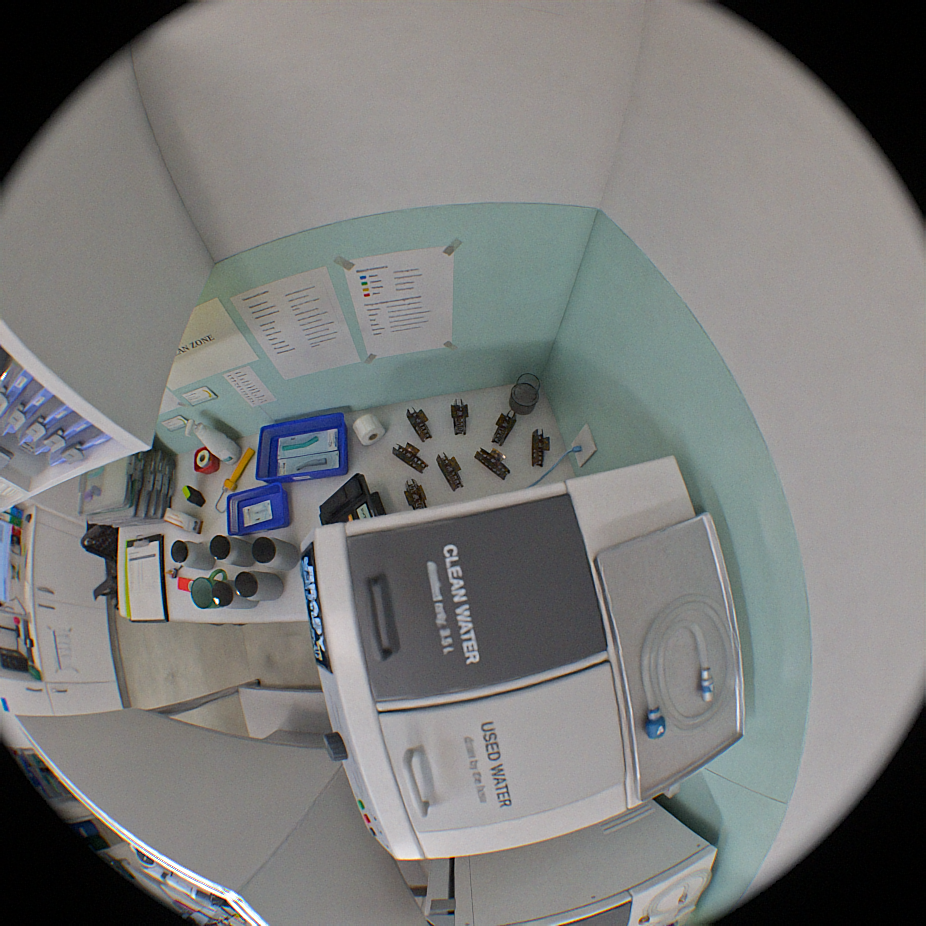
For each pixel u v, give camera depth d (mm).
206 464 866
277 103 210
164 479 830
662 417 488
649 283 426
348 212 430
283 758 509
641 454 571
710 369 354
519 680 302
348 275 548
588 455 782
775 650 241
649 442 539
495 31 153
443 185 418
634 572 334
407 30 145
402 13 112
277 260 469
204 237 368
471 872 292
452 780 247
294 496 886
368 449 940
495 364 913
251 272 470
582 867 238
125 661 1272
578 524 370
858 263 82
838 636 142
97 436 250
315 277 530
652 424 520
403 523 370
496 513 367
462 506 376
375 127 298
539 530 359
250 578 656
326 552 355
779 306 212
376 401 966
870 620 99
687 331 379
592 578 338
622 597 324
